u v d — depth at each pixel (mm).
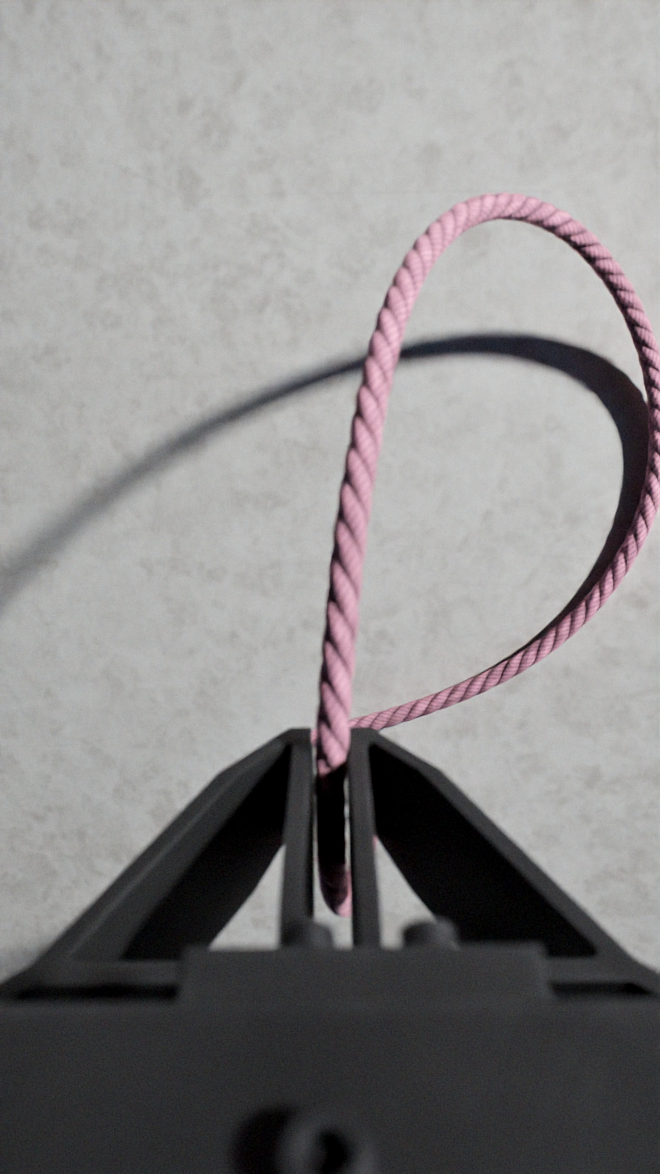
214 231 202
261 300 204
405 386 203
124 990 88
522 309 195
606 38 180
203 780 235
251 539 217
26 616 232
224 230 201
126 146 201
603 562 204
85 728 237
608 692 211
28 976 88
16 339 216
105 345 212
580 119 184
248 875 119
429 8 184
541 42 182
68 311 212
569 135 185
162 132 199
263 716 228
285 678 224
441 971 57
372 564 214
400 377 202
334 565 110
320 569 216
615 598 206
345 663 109
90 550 225
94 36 197
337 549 110
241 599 221
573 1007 52
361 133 192
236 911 120
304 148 195
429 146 190
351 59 189
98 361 213
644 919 223
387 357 119
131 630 228
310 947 59
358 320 201
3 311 215
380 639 218
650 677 209
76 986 88
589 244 169
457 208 141
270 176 197
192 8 192
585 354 195
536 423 200
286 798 121
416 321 199
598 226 188
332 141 193
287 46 191
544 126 186
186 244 204
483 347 198
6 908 255
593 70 182
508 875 98
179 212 202
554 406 198
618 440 198
